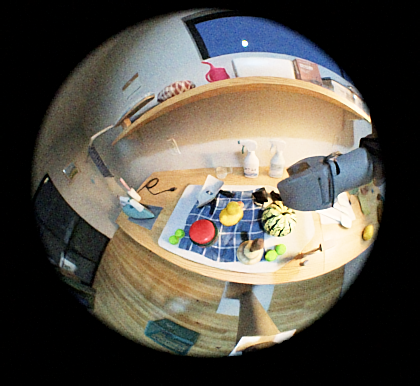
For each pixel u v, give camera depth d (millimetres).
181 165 766
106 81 248
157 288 682
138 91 380
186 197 499
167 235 361
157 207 536
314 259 144
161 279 787
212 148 593
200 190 510
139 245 1207
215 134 524
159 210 515
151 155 778
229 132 493
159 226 441
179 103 314
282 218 218
